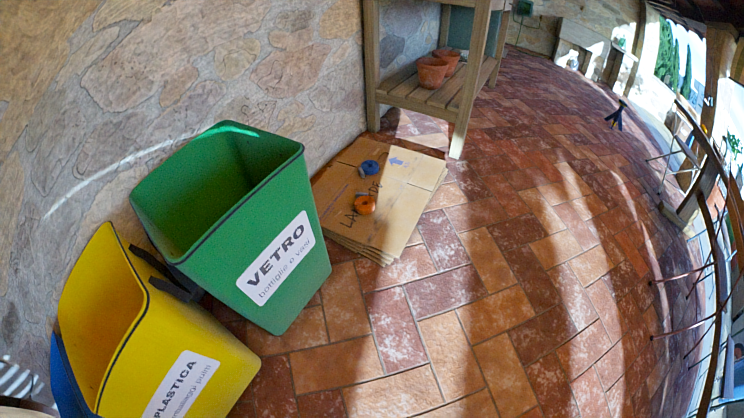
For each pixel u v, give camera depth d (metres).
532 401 0.580
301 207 0.567
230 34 0.520
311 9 0.714
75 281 0.289
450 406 0.602
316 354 0.707
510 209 1.070
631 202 1.115
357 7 0.903
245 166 0.721
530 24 3.100
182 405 0.369
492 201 1.100
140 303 0.509
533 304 0.789
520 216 1.044
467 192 1.136
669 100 2.008
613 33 2.222
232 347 0.528
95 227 0.370
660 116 2.373
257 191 0.419
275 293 0.611
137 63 0.329
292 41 0.722
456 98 1.165
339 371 0.676
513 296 0.814
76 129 0.239
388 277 0.876
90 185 0.335
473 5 0.713
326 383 0.652
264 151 0.598
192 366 0.389
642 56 1.927
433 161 1.199
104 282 0.387
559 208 1.076
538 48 3.342
